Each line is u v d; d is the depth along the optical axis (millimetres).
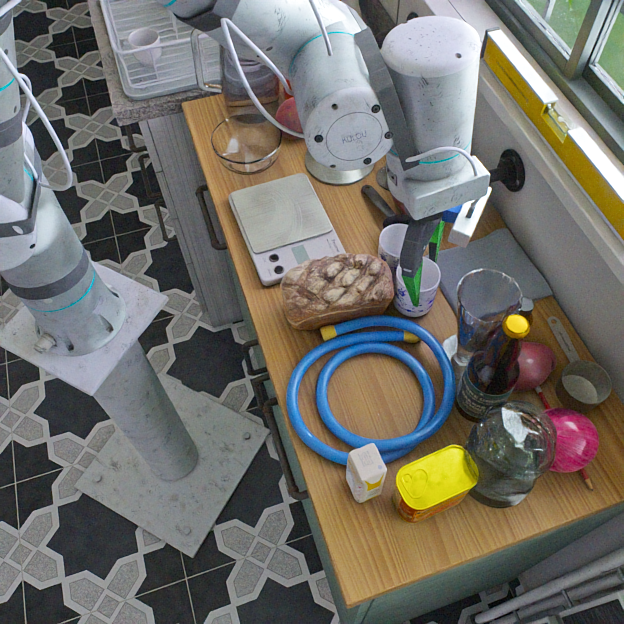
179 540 1643
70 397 1883
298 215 1057
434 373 920
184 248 1646
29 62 2760
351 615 1033
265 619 1552
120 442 1790
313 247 1026
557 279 973
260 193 1085
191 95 1263
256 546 1646
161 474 1688
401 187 709
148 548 1646
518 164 977
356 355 938
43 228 857
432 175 688
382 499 820
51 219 864
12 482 1744
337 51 637
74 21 2924
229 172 1146
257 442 1787
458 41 595
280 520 1682
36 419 1845
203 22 608
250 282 1012
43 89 2660
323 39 655
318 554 1634
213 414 1835
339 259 911
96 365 1050
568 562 1228
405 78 599
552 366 871
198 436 1798
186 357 1954
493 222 1076
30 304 957
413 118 631
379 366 927
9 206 704
